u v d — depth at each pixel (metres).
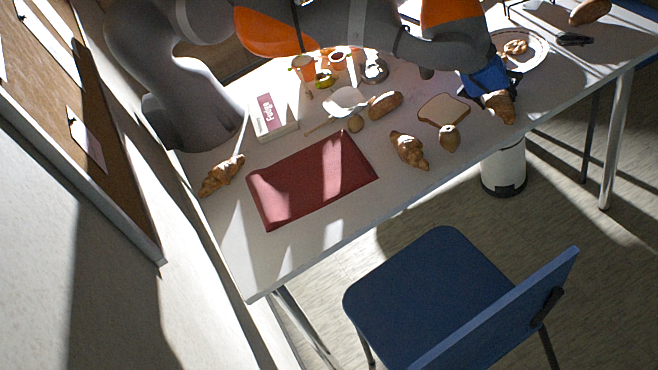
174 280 0.863
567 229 1.918
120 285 0.618
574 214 1.948
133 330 0.577
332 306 1.986
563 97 1.318
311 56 1.604
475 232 2.014
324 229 1.267
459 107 1.378
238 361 0.961
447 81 1.472
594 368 1.610
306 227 1.287
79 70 1.071
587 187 2.003
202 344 0.801
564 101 1.309
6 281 0.400
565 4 1.535
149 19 1.307
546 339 1.341
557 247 1.885
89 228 0.632
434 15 1.066
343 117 1.500
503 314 0.964
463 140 1.321
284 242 1.276
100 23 2.112
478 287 1.375
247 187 1.431
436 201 2.155
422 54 1.077
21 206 0.497
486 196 2.103
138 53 1.322
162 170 1.410
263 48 1.112
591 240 1.867
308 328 1.486
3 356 0.346
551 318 1.736
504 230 1.986
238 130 1.592
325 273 2.086
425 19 1.083
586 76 1.340
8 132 0.572
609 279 1.765
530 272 1.854
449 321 1.339
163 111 1.525
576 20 1.435
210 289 1.095
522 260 1.891
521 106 1.338
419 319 1.364
